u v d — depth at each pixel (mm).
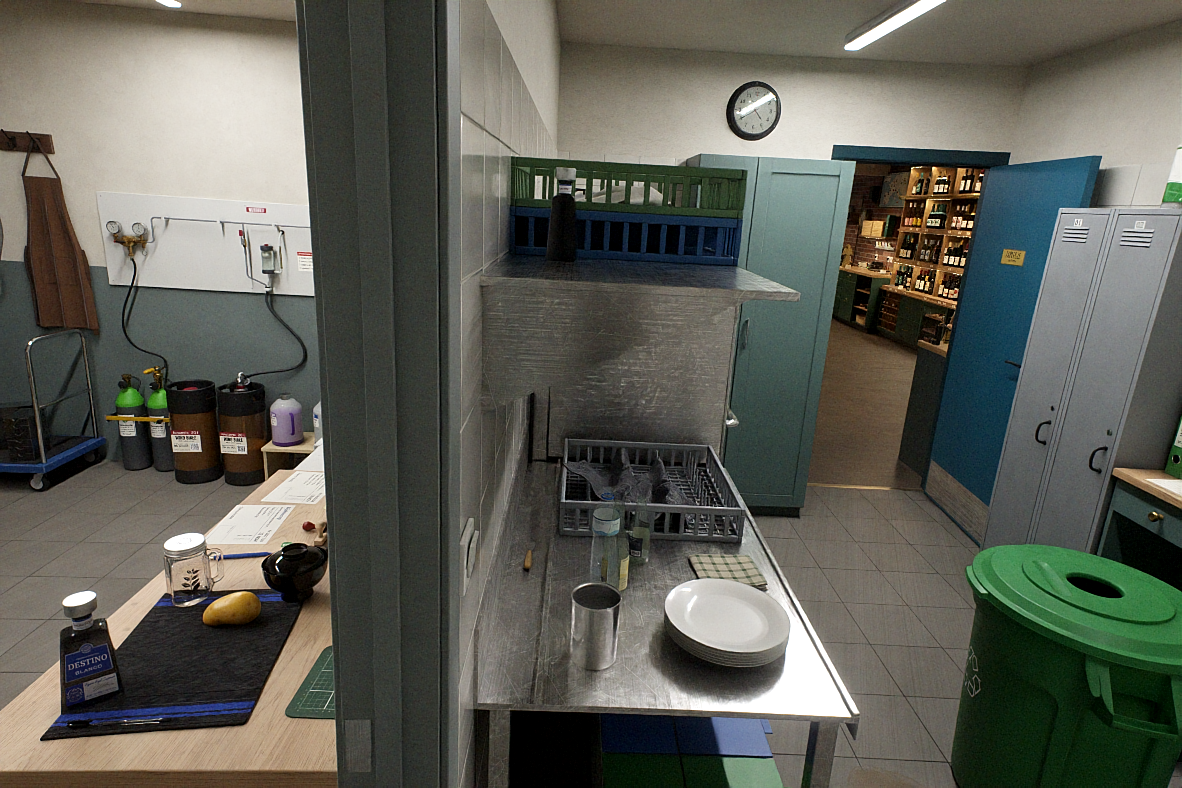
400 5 664
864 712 2473
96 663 1097
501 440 1468
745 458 3861
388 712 865
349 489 797
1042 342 2893
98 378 4160
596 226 1568
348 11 654
